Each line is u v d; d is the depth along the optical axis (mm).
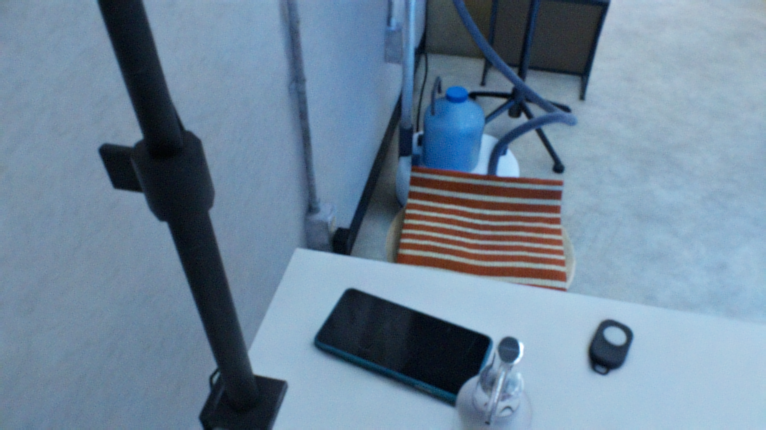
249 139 826
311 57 1040
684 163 1923
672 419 499
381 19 1565
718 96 2222
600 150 1973
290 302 589
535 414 502
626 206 1769
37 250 456
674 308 1489
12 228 428
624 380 526
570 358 542
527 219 984
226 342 424
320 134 1167
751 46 2514
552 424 495
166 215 328
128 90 287
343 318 563
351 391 517
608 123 2089
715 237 1674
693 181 1856
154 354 657
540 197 996
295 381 524
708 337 560
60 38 446
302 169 1086
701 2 2841
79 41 467
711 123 2091
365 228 1697
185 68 630
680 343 555
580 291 1529
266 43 834
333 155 1290
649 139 2019
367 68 1489
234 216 815
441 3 2307
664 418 499
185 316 716
